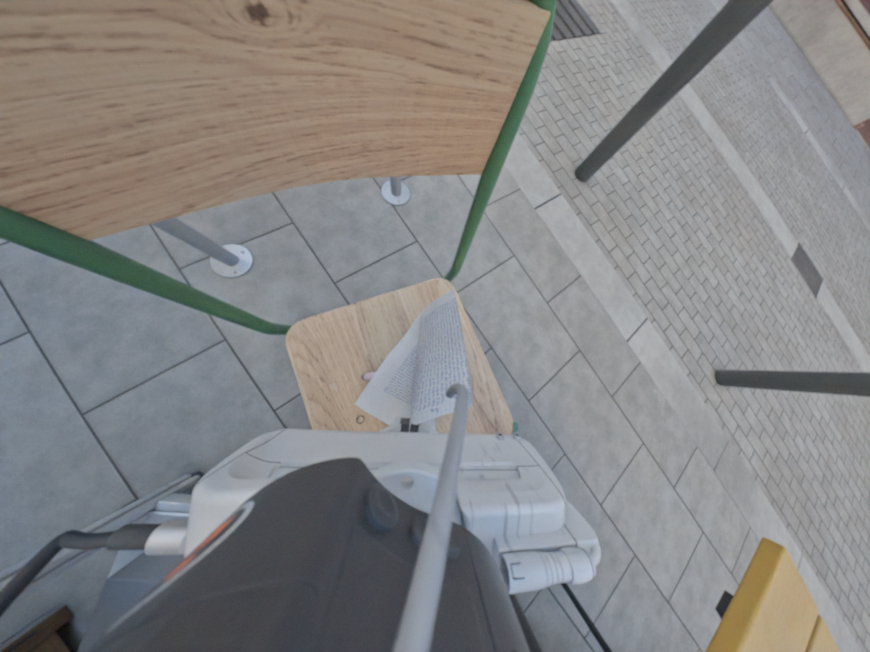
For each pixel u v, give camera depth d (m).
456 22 0.119
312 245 0.813
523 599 0.769
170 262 0.688
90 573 0.518
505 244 1.044
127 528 0.080
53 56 0.081
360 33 0.114
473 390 0.409
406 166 0.204
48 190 0.112
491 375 0.424
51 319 0.588
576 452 0.935
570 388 0.988
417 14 0.113
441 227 0.970
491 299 0.967
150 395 0.616
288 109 0.134
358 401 0.351
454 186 1.030
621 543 0.910
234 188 0.162
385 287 0.855
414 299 0.413
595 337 1.081
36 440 0.537
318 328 0.361
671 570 0.948
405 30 0.117
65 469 0.542
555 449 0.912
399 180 0.859
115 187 0.126
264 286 0.746
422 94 0.150
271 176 0.167
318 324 0.362
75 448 0.554
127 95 0.100
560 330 1.033
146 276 0.173
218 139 0.132
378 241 0.883
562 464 0.908
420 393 0.218
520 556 0.088
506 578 0.087
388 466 0.102
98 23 0.081
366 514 0.052
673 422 1.112
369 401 0.350
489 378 0.422
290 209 0.817
